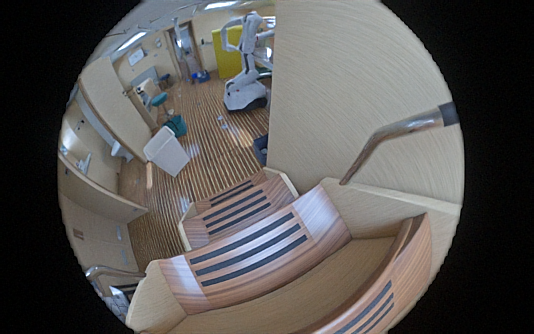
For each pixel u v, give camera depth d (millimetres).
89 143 587
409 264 54
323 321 64
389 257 91
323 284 200
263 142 1478
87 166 536
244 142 1635
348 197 299
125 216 945
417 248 56
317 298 159
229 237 368
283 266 326
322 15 115
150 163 1512
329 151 396
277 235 372
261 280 304
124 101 924
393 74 93
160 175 1426
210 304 246
